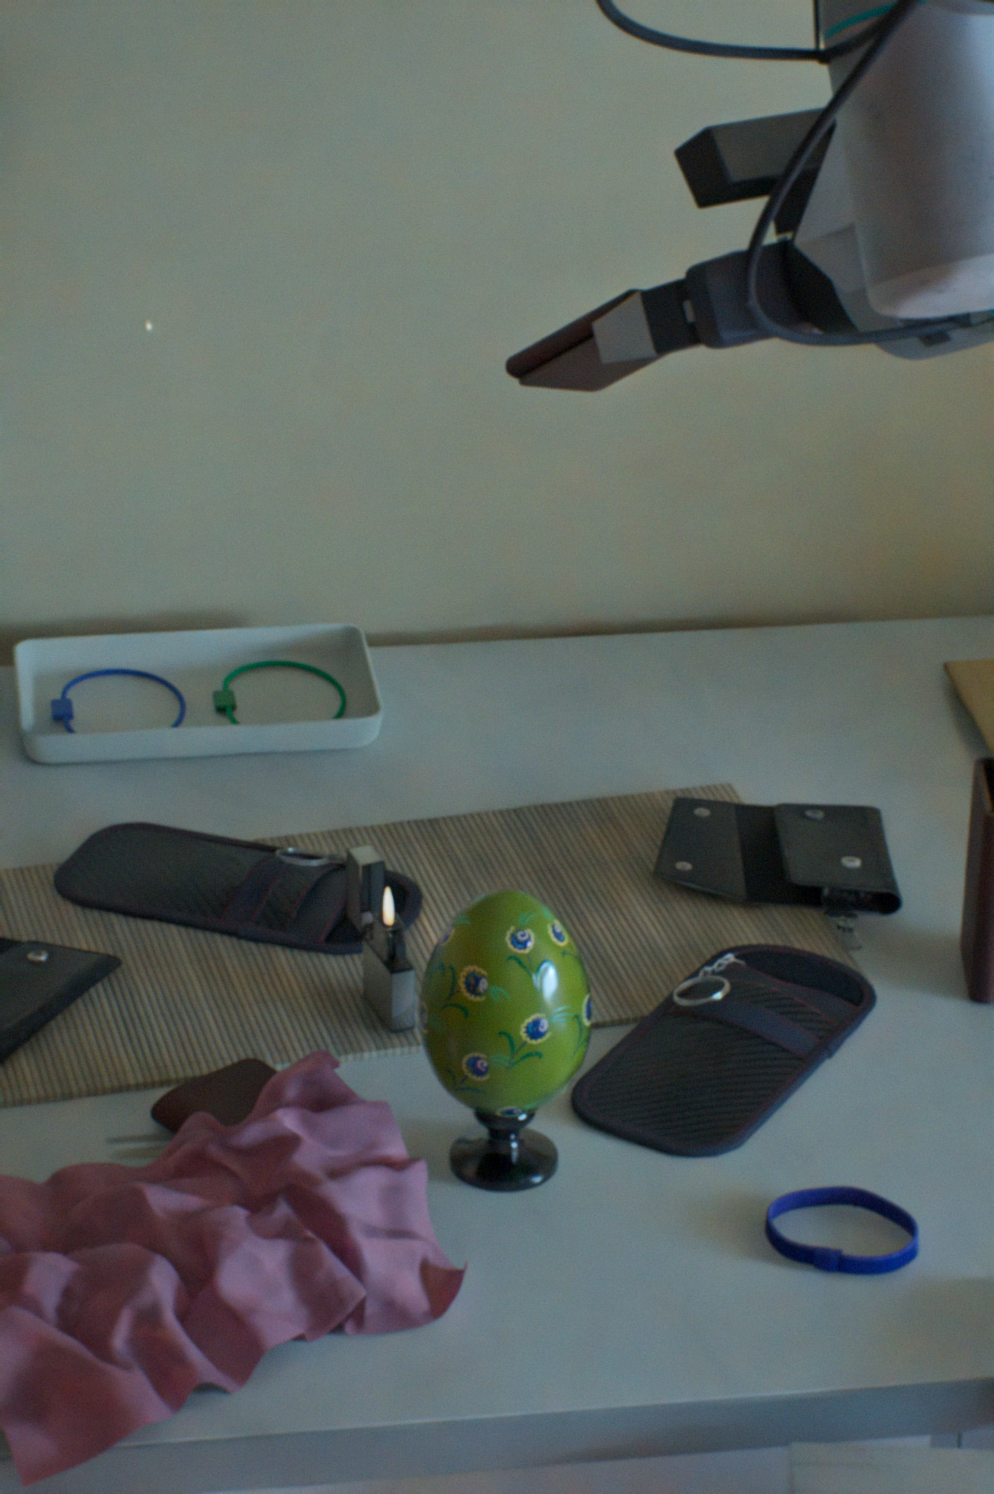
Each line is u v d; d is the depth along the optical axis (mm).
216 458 2210
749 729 2154
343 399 2204
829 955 1924
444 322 2191
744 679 2210
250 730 2104
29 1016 1838
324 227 2155
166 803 2068
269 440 2210
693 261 2196
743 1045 1834
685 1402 1605
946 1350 1638
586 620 2292
